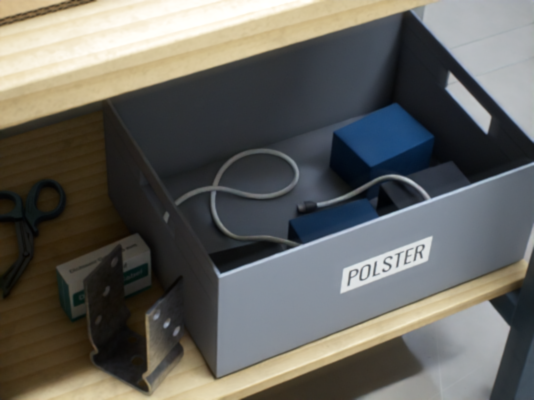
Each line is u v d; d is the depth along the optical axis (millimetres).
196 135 1534
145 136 1494
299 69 1542
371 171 1509
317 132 1630
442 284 1448
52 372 1360
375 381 1641
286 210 1531
